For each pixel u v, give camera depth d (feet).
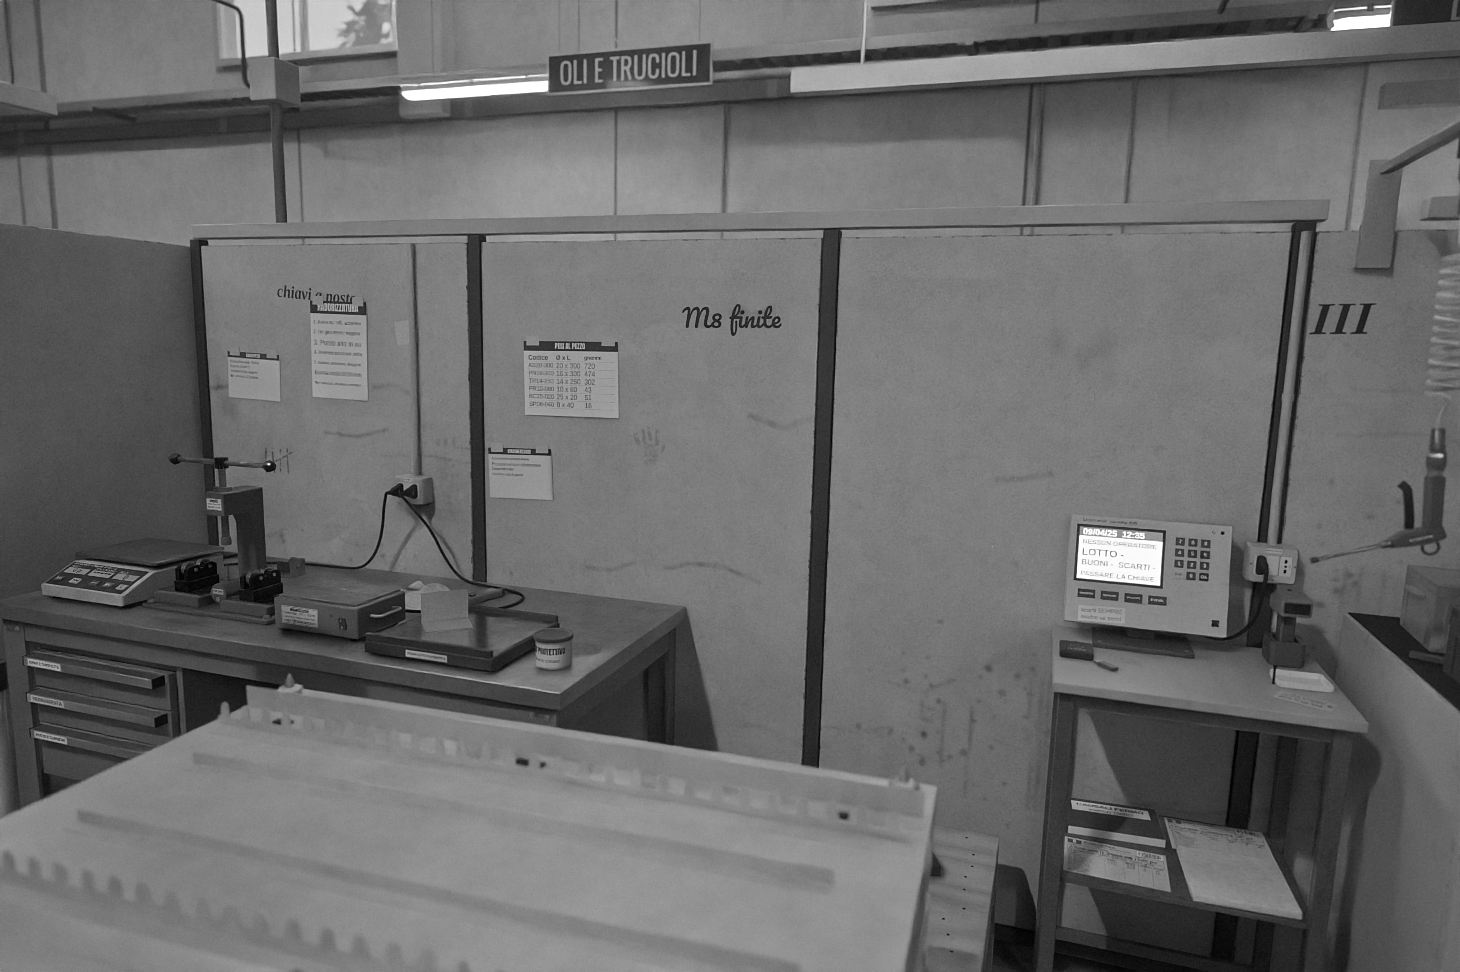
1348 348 6.596
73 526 8.870
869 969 3.147
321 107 20.601
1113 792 7.536
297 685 5.372
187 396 9.943
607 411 8.510
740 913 3.440
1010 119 16.126
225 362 9.890
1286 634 6.578
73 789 4.242
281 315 9.569
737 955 3.129
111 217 22.995
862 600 7.994
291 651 7.072
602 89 15.317
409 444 9.278
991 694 7.747
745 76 17.497
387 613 7.443
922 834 4.032
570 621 7.979
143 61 22.018
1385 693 5.905
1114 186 15.747
